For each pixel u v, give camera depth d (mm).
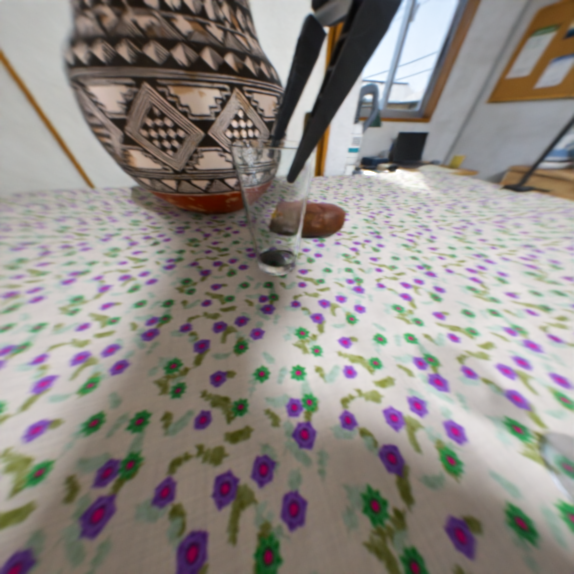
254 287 244
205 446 124
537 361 173
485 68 1414
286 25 499
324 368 165
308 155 147
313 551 95
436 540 98
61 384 152
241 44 243
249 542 96
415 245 335
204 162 276
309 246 326
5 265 271
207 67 220
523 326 204
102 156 575
